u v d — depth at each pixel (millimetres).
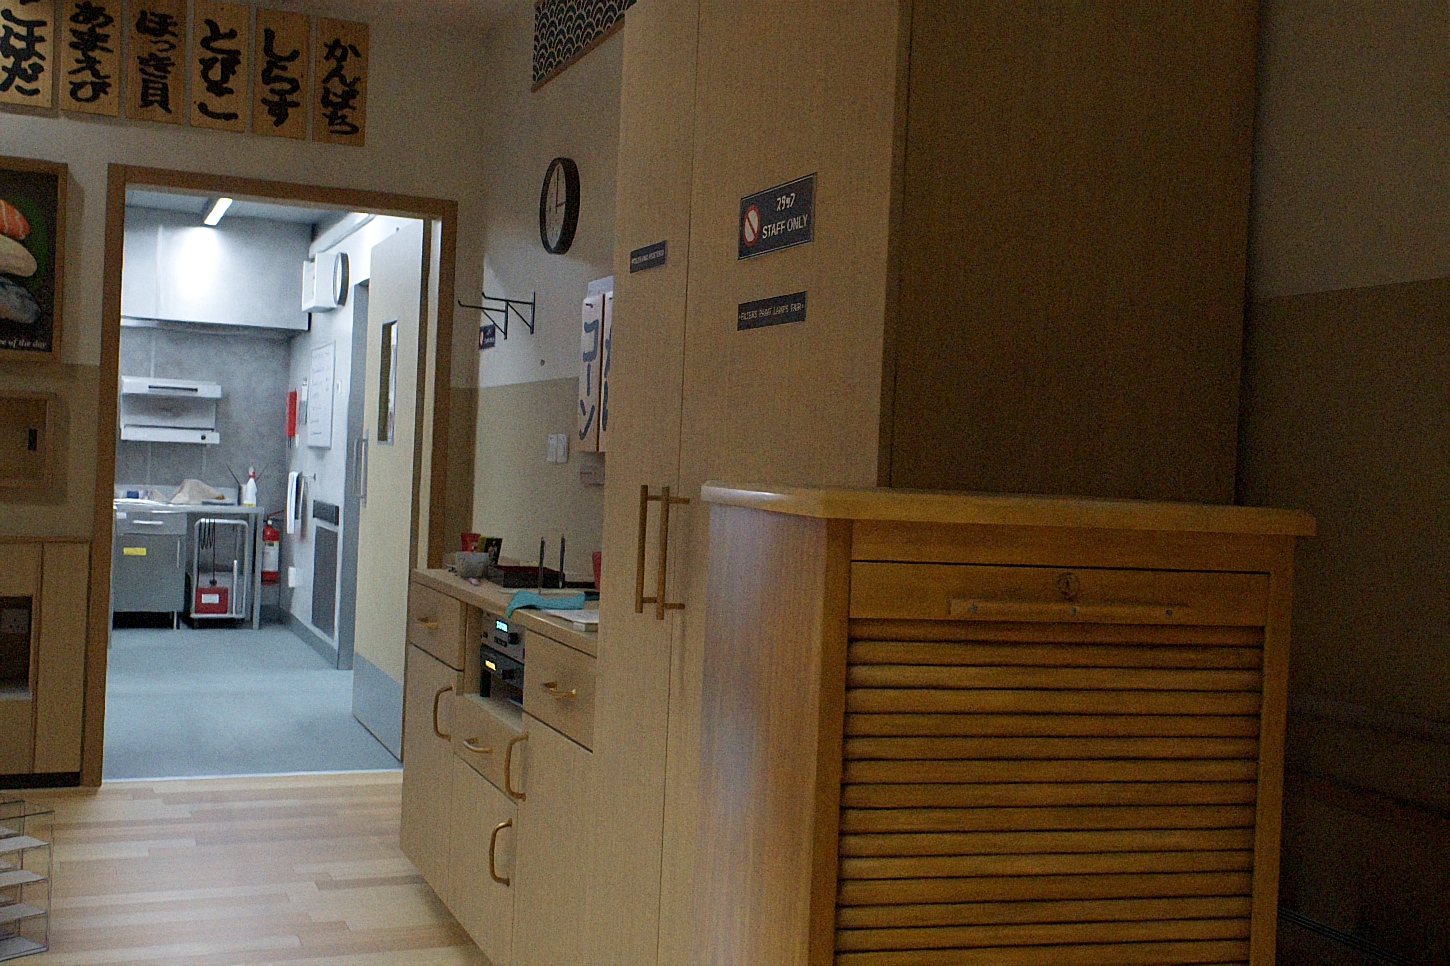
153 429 10125
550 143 5074
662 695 2426
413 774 4311
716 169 2300
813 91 2005
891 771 1300
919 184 1820
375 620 6642
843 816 1292
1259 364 2017
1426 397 1769
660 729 2428
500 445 5520
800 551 1341
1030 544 1319
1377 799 1784
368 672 6739
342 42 5689
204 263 9666
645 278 2567
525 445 5220
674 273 2445
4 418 5338
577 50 4806
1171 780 1369
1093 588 1336
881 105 1834
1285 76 1994
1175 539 1353
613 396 2696
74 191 5373
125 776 5620
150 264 9546
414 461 6049
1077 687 1344
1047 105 1885
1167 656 1360
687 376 2377
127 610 9843
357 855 4668
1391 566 1806
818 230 1977
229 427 10709
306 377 10065
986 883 1325
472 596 3767
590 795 2889
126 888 4230
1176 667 1369
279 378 10829
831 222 1944
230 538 10733
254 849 4688
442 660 4089
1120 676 1350
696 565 2315
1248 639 1380
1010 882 1331
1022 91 1871
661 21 2541
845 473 1884
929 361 1832
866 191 1861
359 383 8527
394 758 6151
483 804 3602
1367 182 1861
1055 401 1902
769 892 1390
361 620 6948
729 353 2229
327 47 5668
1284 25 1999
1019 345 1880
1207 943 1380
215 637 9695
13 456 5352
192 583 10003
